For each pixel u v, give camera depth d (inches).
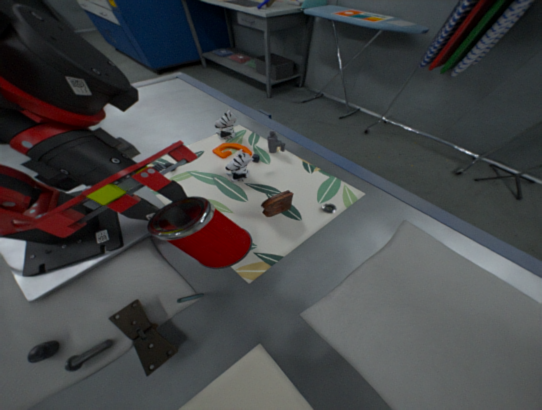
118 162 6.73
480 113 61.57
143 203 7.94
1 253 11.18
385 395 8.31
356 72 77.99
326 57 81.79
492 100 57.65
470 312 10.21
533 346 9.40
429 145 73.84
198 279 10.97
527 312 10.25
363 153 70.45
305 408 8.04
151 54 95.51
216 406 8.03
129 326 9.13
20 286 10.18
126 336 9.35
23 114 5.27
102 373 8.59
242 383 8.45
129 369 8.68
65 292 10.42
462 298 10.60
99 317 9.78
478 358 9.09
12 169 8.28
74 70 4.48
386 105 79.37
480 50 44.69
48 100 4.93
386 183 15.51
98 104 5.62
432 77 63.15
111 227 11.91
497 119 59.90
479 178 62.69
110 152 6.67
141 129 19.04
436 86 64.12
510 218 55.17
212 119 20.27
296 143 18.21
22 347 9.03
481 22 39.79
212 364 8.83
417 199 14.62
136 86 24.46
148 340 8.83
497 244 12.59
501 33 45.37
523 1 36.34
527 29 45.31
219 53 103.60
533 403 8.24
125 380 8.47
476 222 54.19
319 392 8.35
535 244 50.60
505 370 8.86
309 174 15.85
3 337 9.24
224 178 15.43
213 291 10.62
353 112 85.52
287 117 83.30
